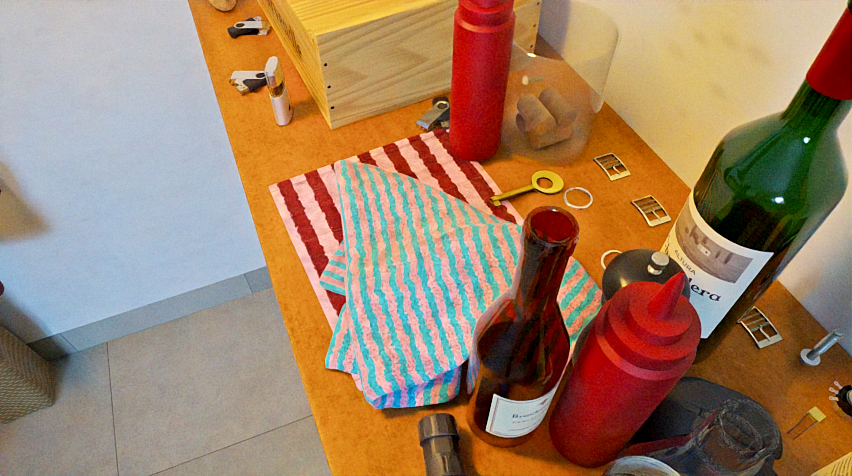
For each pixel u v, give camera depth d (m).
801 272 0.486
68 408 1.307
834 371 0.453
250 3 0.833
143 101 0.984
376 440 0.434
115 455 1.237
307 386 0.463
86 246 1.170
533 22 0.664
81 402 1.315
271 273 0.533
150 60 0.935
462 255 0.462
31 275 1.171
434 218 0.515
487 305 0.440
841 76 0.271
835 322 0.469
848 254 0.439
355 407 0.451
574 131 0.639
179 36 0.924
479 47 0.499
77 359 1.385
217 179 1.171
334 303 0.506
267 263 0.541
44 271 1.176
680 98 0.558
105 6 0.848
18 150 0.962
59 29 0.847
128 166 1.068
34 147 0.969
